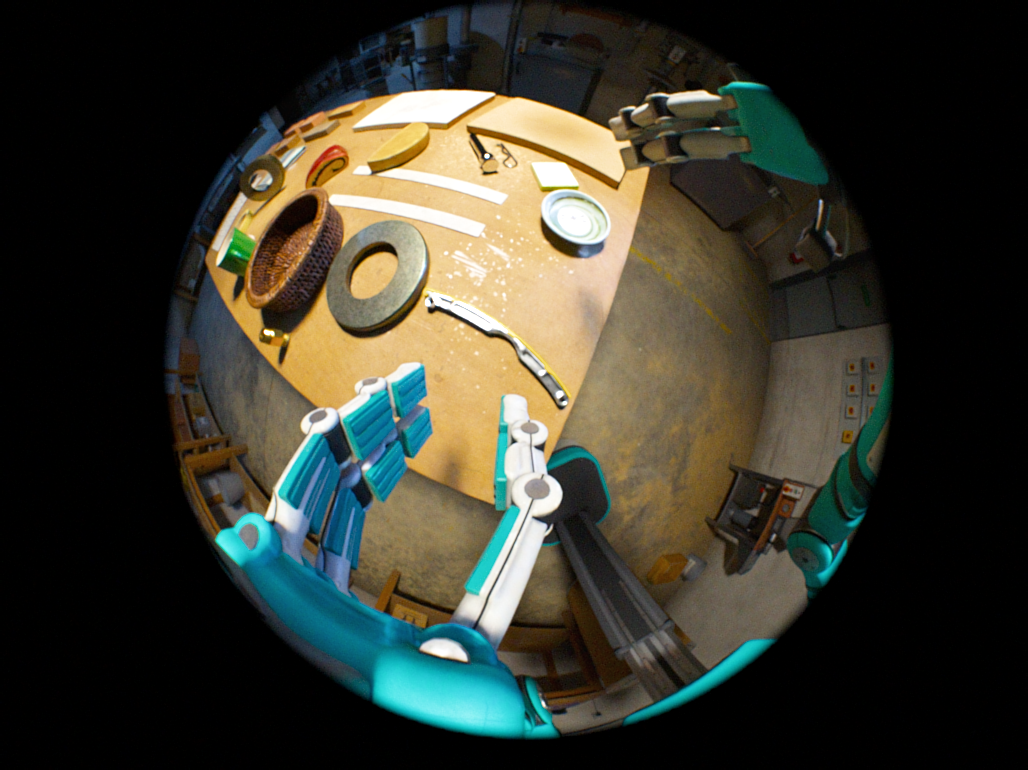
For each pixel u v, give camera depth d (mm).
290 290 154
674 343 1260
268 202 160
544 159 257
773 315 1608
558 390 232
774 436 1212
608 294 256
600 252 258
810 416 840
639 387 1199
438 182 228
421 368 102
